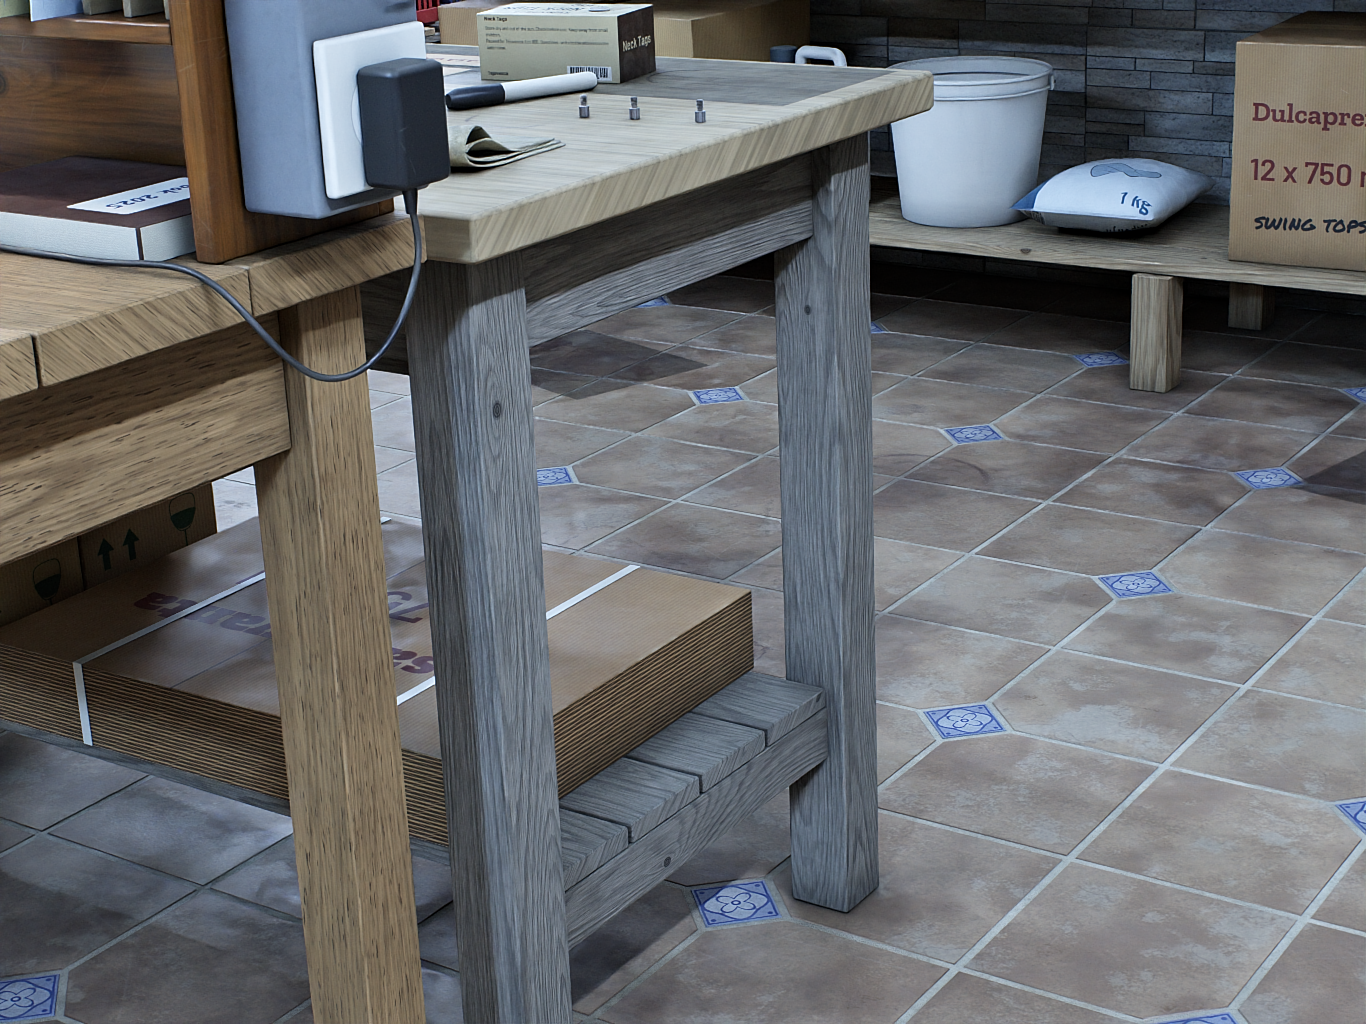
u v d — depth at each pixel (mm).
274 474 1379
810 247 1860
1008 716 2433
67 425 1214
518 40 1887
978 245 3642
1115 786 2268
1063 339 3837
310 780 1444
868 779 2042
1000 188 3735
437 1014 1921
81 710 1924
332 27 1214
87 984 1991
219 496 3239
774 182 1792
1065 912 2038
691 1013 1906
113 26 1240
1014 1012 1887
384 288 1534
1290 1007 1877
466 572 1544
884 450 3311
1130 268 3505
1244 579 2777
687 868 2145
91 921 2096
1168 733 2377
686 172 1582
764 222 1788
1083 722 2411
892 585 2806
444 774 1615
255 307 1255
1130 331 3867
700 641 1944
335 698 1408
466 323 1477
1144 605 2711
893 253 4382
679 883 2118
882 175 4342
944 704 2469
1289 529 2934
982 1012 1889
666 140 1610
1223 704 2442
